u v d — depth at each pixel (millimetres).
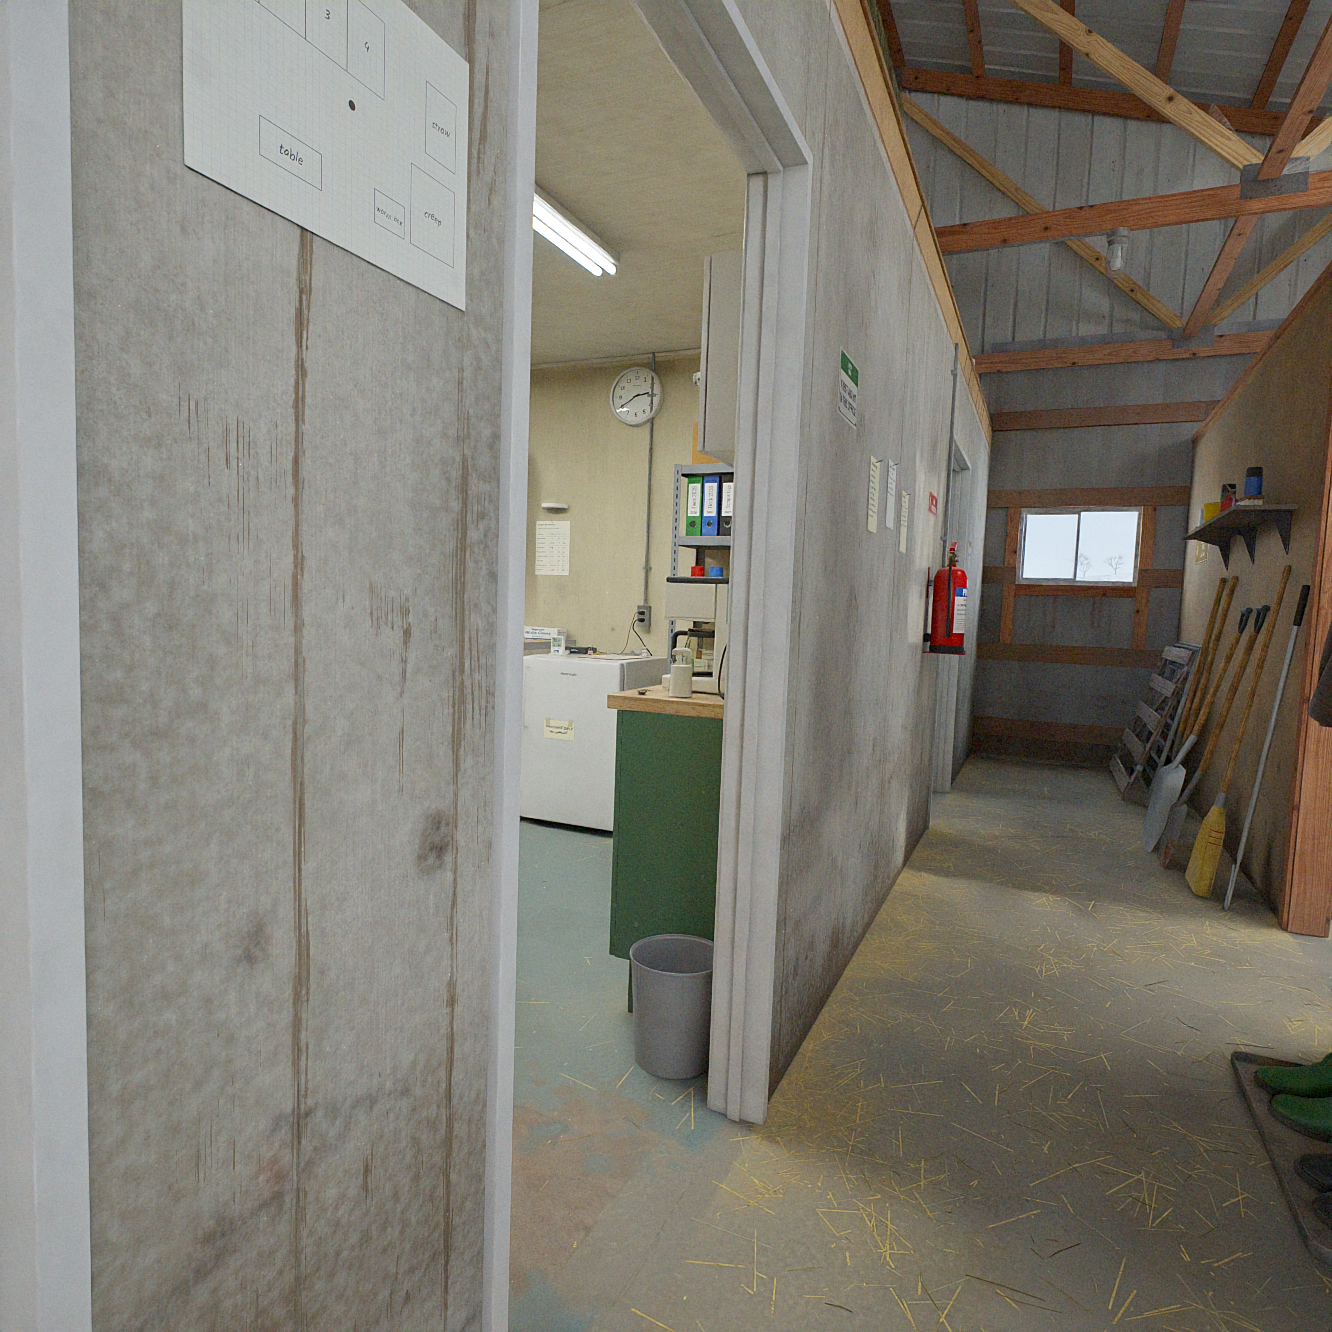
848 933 2674
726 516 4013
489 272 813
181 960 563
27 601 452
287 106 593
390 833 739
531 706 4179
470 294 789
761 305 1751
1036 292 6643
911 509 3276
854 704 2525
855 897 2743
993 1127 1876
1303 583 3250
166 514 534
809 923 2186
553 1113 1870
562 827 4220
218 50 543
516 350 838
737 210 2810
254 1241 634
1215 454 5289
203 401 552
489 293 815
